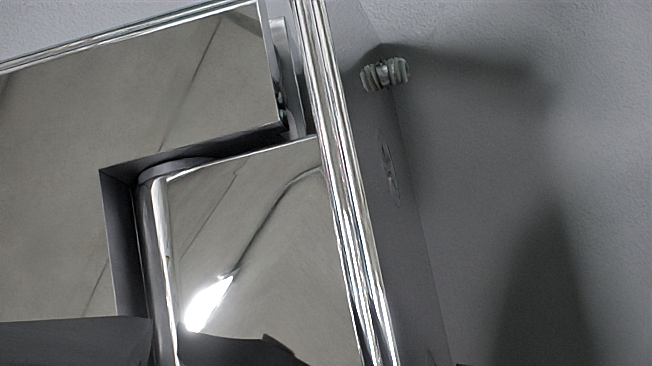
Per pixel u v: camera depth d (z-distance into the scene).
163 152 0.137
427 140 0.167
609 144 0.167
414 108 0.169
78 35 0.173
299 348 0.129
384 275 0.112
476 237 0.162
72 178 0.139
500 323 0.158
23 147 0.142
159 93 0.139
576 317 0.159
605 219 0.163
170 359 0.133
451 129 0.168
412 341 0.120
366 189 0.115
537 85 0.170
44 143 0.141
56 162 0.140
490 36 0.172
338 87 0.116
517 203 0.164
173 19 0.141
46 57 0.145
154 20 0.145
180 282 0.135
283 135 0.140
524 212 0.163
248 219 0.134
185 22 0.140
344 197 0.116
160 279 0.136
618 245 0.162
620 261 0.161
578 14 0.173
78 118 0.141
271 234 0.133
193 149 0.138
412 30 0.173
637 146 0.166
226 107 0.136
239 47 0.137
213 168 0.137
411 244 0.143
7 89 0.145
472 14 0.173
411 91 0.169
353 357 0.127
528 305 0.159
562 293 0.160
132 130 0.138
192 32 0.140
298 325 0.129
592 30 0.172
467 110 0.168
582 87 0.169
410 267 0.135
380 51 0.166
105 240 0.136
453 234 0.163
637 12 0.173
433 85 0.170
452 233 0.163
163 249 0.136
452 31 0.172
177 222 0.137
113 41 0.142
